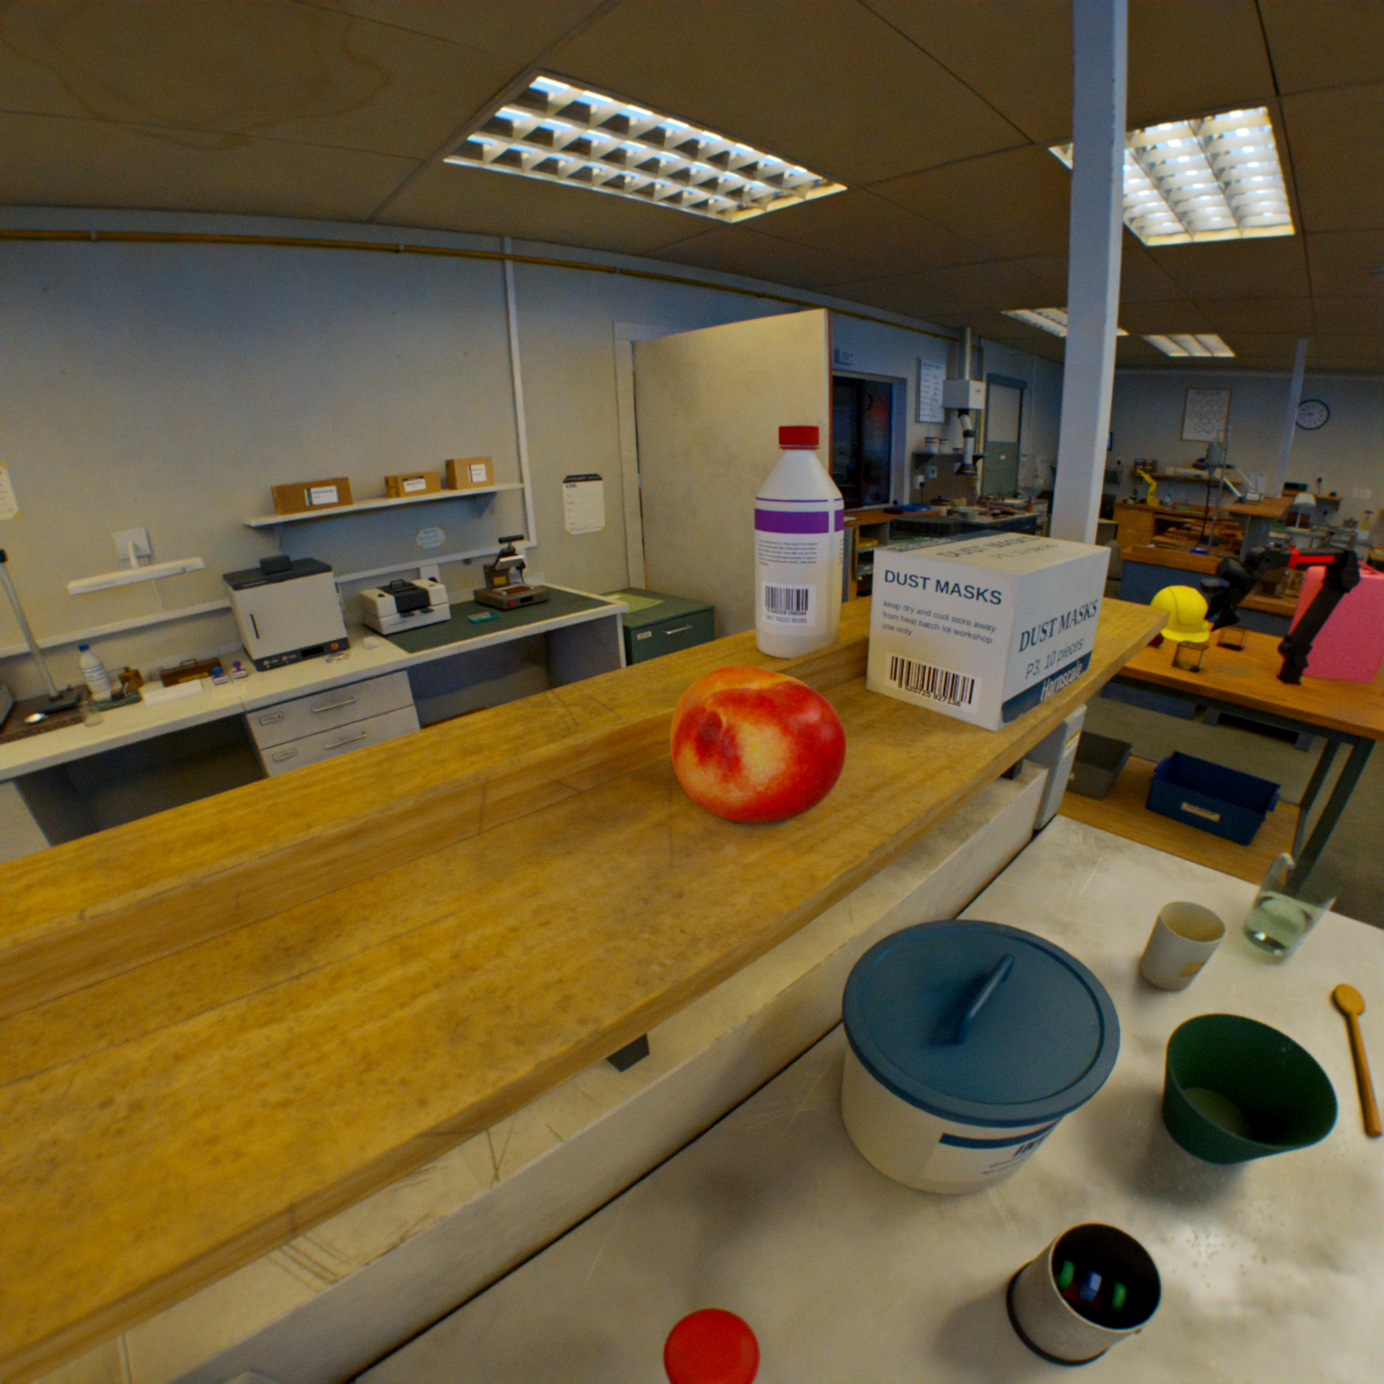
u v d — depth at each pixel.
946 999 0.468
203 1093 0.174
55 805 1.559
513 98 1.206
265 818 0.338
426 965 0.238
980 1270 0.385
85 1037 0.188
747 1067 0.554
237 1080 0.180
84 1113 0.160
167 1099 0.170
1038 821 0.938
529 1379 0.326
